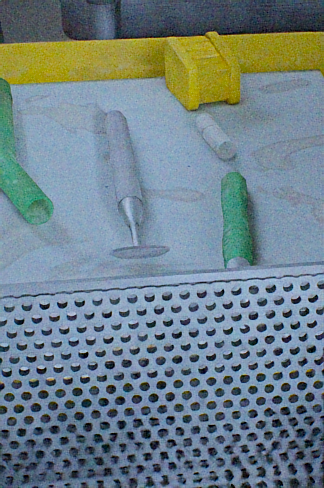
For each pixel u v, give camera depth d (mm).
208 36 675
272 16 871
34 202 559
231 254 495
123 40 708
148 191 573
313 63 713
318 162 597
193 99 651
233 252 495
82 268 511
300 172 588
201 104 665
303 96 672
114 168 574
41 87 693
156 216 550
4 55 707
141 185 579
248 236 511
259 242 528
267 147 614
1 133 601
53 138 629
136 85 692
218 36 674
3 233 540
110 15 835
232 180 553
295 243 526
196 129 636
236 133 630
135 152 612
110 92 684
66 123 646
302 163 596
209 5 864
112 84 695
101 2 829
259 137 625
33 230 541
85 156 609
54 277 505
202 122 622
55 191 575
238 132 631
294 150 610
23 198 542
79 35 870
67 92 686
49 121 649
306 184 576
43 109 665
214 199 564
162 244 527
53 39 1449
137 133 633
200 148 615
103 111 660
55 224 546
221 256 517
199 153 609
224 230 518
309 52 715
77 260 517
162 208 557
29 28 1441
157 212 554
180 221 546
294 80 694
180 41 674
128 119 649
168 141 623
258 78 698
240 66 713
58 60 709
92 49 708
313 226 539
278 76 700
